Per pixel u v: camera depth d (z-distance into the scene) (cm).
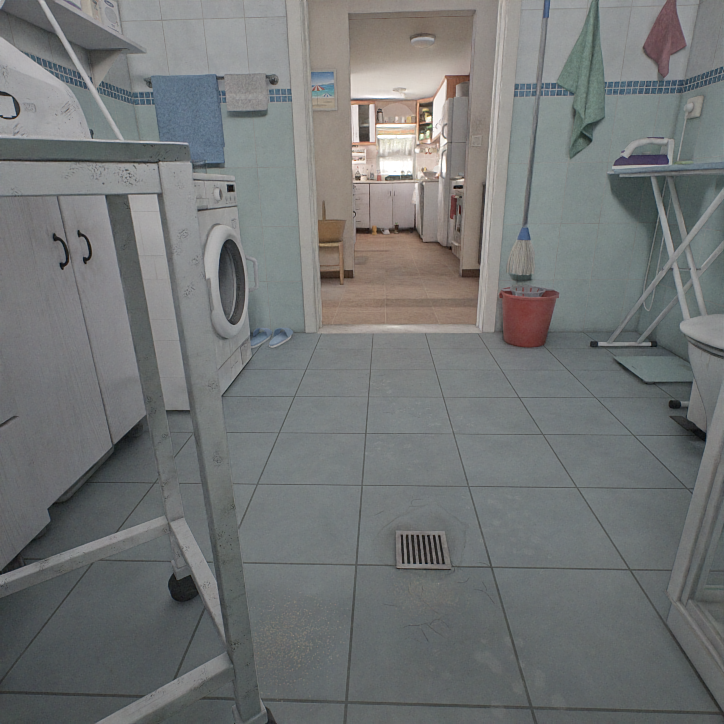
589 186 243.5
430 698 77.8
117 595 98.5
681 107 227.9
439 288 390.1
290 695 78.6
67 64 188.1
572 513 121.1
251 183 249.2
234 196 203.0
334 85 385.0
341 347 249.4
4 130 44.6
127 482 136.6
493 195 245.7
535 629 89.6
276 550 110.1
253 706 66.3
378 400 186.8
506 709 76.0
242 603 60.1
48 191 37.6
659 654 84.5
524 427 164.4
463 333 270.2
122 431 141.1
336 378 208.9
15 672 83.0
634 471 138.4
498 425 166.0
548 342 252.7
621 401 183.0
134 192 41.0
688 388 193.7
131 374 146.1
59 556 81.3
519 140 237.4
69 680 81.5
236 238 192.9
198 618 92.9
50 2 150.2
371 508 124.0
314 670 82.6
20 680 81.6
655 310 249.7
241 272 205.2
